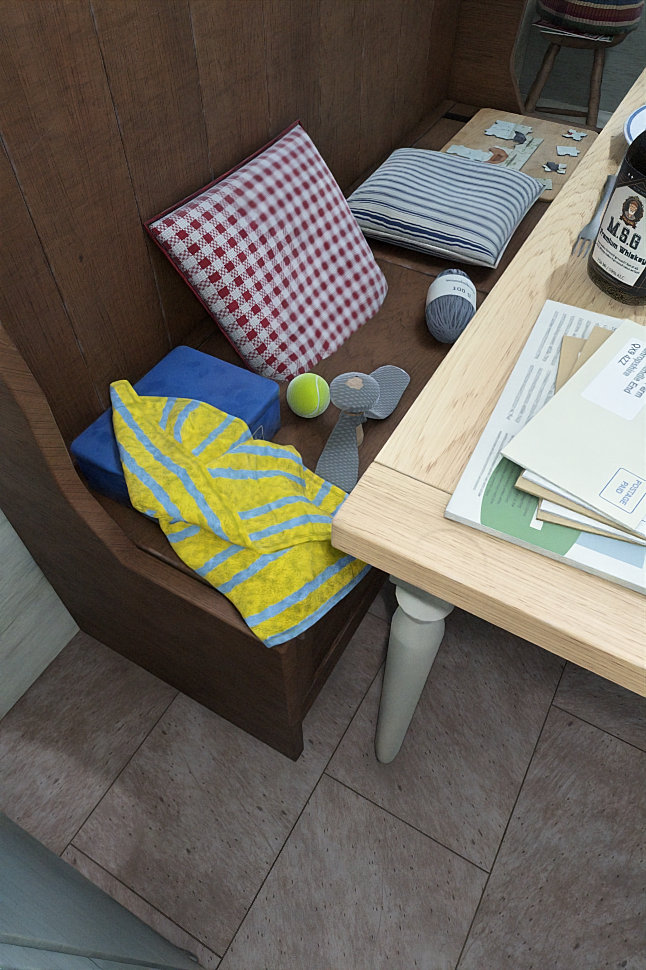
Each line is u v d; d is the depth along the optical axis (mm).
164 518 762
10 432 706
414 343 1092
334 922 965
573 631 432
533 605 444
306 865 1011
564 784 1082
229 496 796
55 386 884
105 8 723
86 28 712
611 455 503
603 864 1010
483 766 1100
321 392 942
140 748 1121
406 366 1057
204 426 851
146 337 1012
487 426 538
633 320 636
